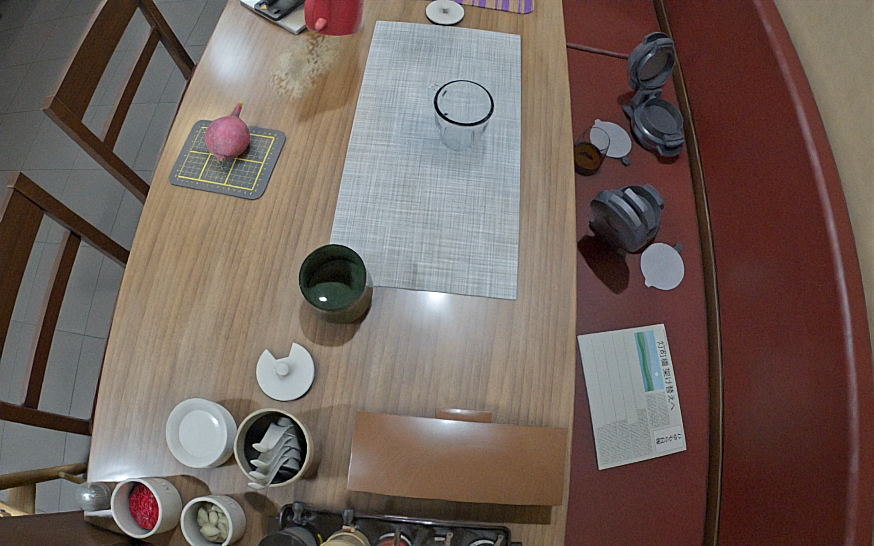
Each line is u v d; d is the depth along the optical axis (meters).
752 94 0.883
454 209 0.764
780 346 0.772
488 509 0.635
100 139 0.907
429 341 0.702
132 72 0.966
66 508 1.208
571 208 0.777
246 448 0.585
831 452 0.592
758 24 0.832
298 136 0.797
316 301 0.700
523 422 0.673
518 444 0.602
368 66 0.846
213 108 0.811
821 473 0.604
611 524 0.898
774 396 0.769
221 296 0.708
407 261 0.735
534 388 0.688
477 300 0.724
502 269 0.738
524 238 0.757
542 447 0.602
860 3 0.586
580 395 0.977
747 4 0.863
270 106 0.815
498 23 0.900
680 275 1.062
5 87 1.700
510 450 0.599
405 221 0.754
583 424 0.959
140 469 0.622
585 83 1.225
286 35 0.870
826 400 0.627
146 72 1.713
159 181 0.763
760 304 0.850
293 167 0.778
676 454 0.944
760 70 0.845
